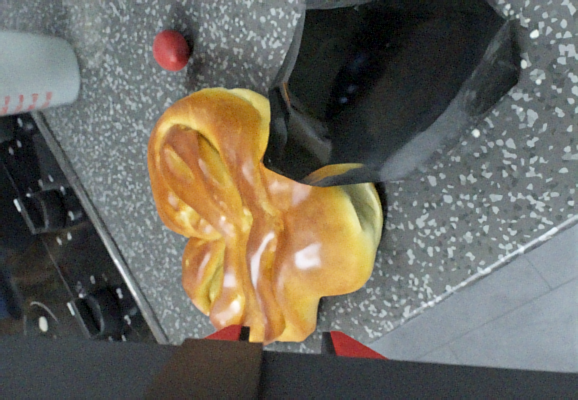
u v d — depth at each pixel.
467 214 0.227
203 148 0.267
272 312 0.274
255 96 0.282
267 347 0.337
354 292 0.278
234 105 0.270
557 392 0.058
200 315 0.380
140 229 0.409
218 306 0.292
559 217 0.202
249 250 0.255
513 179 0.211
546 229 0.207
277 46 0.277
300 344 0.315
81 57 0.410
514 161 0.209
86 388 0.051
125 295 0.436
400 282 0.257
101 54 0.390
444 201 0.232
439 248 0.239
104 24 0.379
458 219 0.230
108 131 0.408
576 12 0.184
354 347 0.107
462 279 0.235
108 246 0.436
